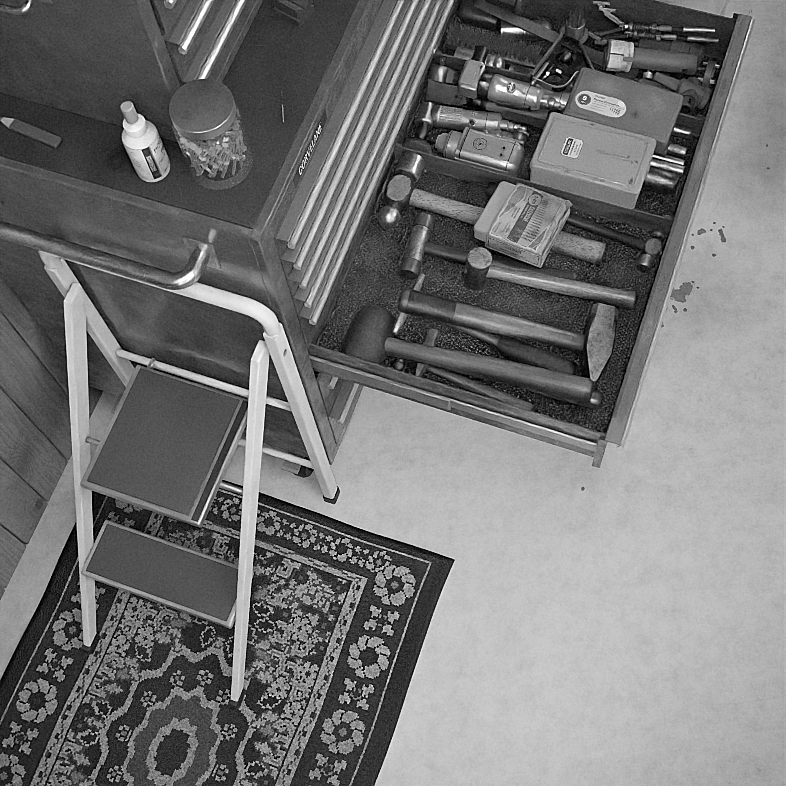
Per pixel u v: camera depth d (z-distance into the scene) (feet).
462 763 6.684
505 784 6.625
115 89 4.573
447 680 6.871
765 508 7.152
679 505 7.193
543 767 6.648
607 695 6.780
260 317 5.042
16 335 6.468
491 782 6.634
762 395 7.439
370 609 7.040
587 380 5.610
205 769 6.738
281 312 5.151
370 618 7.019
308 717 6.816
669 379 7.521
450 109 6.480
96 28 4.236
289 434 6.688
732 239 7.887
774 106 8.279
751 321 7.644
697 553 7.070
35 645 7.084
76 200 4.850
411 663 6.899
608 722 6.721
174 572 6.457
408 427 7.506
